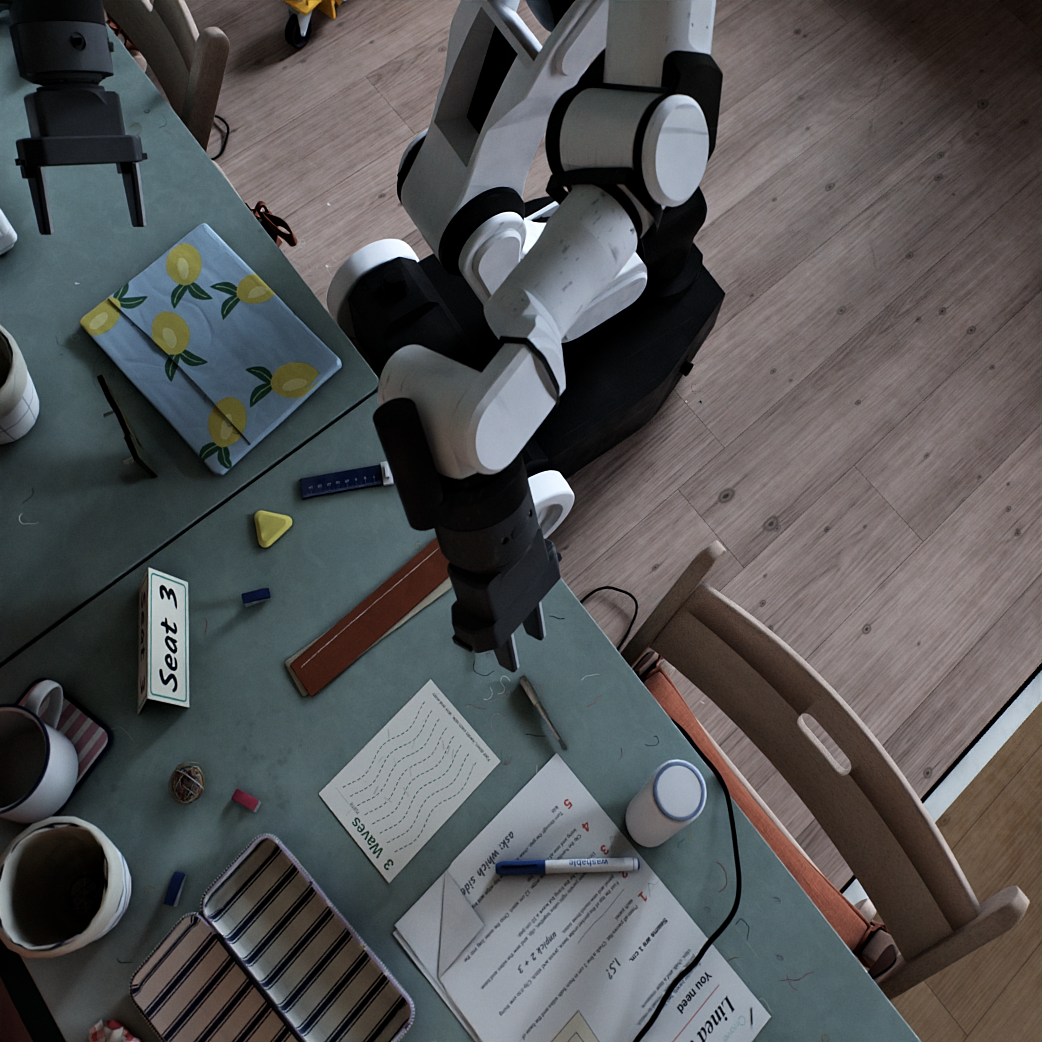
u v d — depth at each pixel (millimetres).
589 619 1024
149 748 945
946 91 2343
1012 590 1883
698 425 1964
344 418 1088
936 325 2095
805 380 2021
